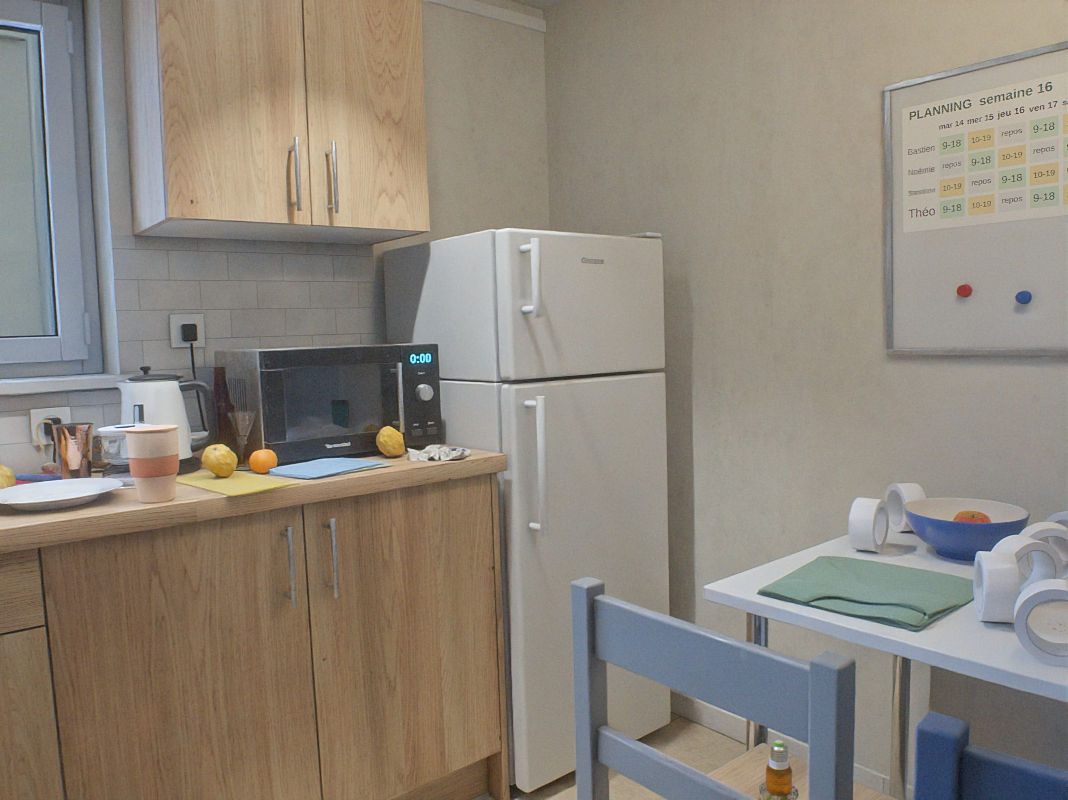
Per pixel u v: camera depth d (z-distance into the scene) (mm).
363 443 1934
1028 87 1590
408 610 1819
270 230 1967
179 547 1496
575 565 2071
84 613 1396
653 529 2254
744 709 889
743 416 2221
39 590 1350
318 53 1896
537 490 1980
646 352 2205
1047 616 1231
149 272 1973
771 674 858
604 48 2520
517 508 1945
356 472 1732
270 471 1735
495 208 2641
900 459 1880
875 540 1599
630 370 2174
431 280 2155
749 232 2159
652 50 2369
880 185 1865
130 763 1452
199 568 1521
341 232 2057
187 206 1725
